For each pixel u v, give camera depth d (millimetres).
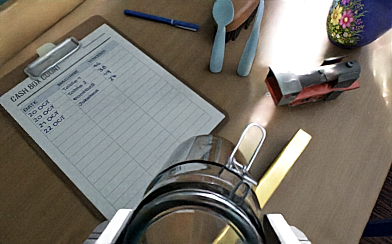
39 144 367
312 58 440
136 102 397
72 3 470
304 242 98
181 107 394
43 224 326
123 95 401
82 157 359
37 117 384
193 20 473
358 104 403
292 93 340
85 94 402
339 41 429
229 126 385
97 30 456
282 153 326
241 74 420
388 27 381
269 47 449
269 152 369
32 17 423
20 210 333
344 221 331
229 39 453
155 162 357
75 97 399
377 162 364
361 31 388
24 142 372
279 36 459
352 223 330
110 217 327
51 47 427
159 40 453
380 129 386
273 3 493
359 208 338
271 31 464
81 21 470
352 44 420
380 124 389
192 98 400
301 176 355
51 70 420
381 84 419
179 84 411
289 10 486
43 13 435
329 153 369
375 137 380
